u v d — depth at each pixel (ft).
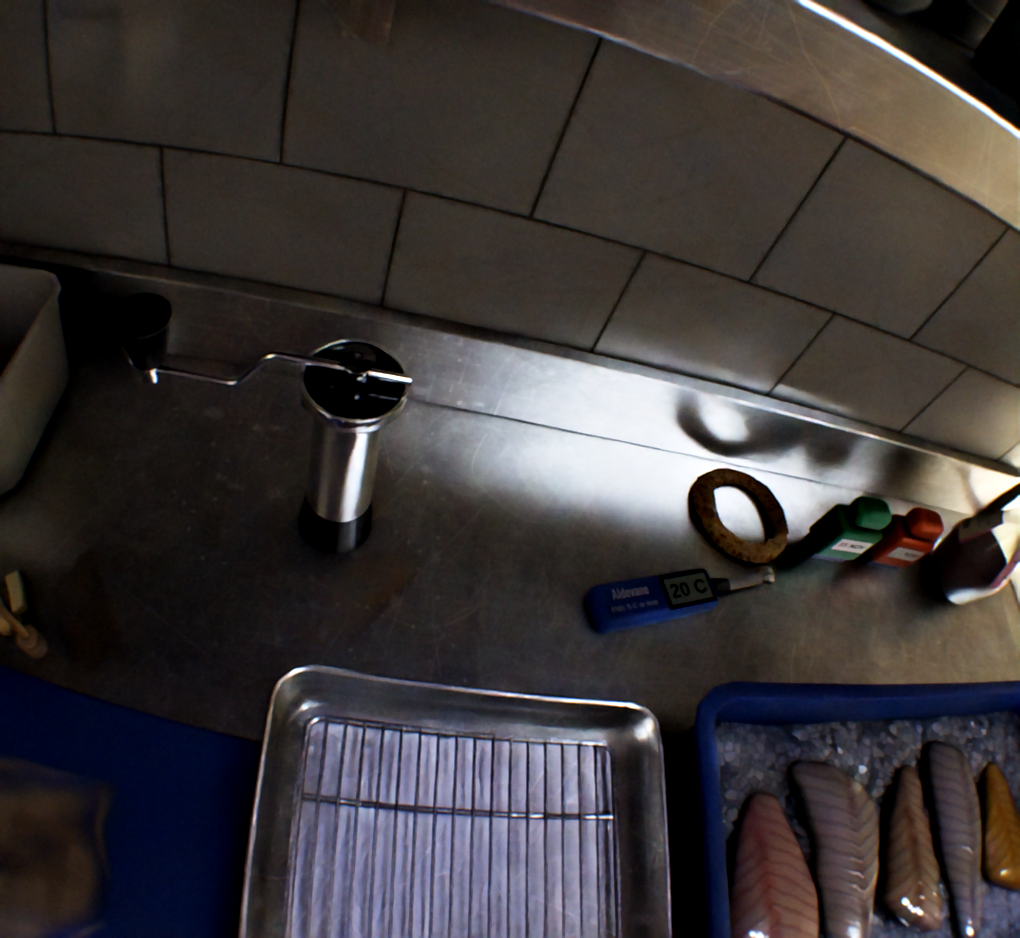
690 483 2.348
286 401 2.025
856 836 1.569
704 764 1.495
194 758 1.329
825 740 1.791
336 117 1.439
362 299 1.918
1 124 1.312
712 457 2.437
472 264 1.820
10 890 0.980
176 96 1.347
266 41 1.264
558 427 2.298
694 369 2.160
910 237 1.682
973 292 1.825
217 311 1.841
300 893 1.263
